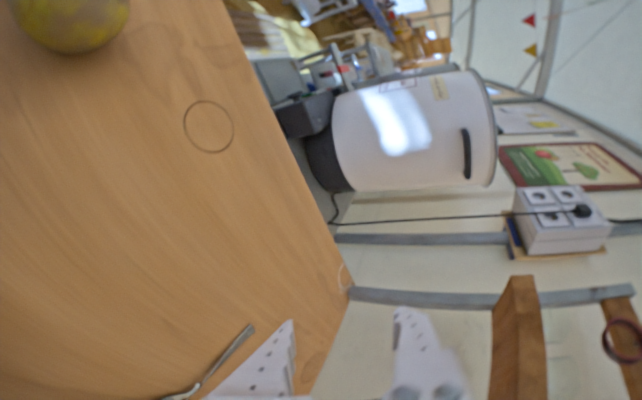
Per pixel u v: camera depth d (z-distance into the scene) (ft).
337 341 1.550
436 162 1.402
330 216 2.154
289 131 1.520
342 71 1.433
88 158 0.303
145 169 0.423
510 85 6.928
